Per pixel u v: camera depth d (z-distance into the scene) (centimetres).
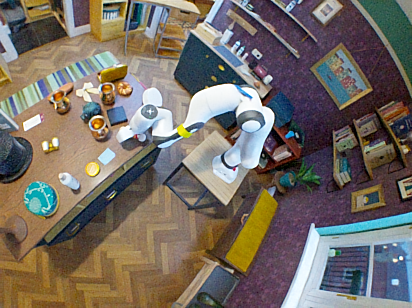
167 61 245.0
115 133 76.8
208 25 154.8
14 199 37.3
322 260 94.7
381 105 113.6
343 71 125.3
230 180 112.2
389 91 99.5
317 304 66.9
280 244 133.0
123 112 80.4
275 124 167.0
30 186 40.5
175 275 131.7
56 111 61.9
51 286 68.7
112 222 125.8
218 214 183.5
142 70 211.8
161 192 162.1
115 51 200.3
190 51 183.4
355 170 119.5
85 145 66.1
